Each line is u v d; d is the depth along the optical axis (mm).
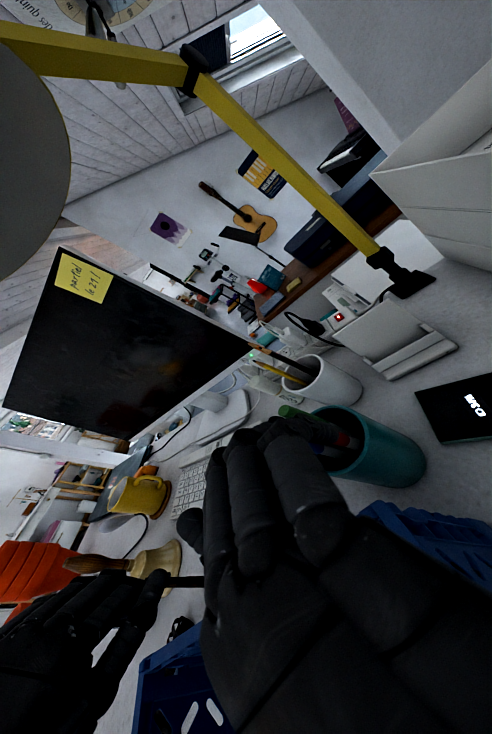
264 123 2347
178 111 1613
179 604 341
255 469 70
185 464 542
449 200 214
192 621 310
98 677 117
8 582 561
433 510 203
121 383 469
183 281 3496
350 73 531
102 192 2704
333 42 501
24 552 610
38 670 109
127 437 636
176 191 2717
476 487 192
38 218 168
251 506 58
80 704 108
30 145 134
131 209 2829
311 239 980
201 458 509
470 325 273
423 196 240
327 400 314
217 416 581
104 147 1742
